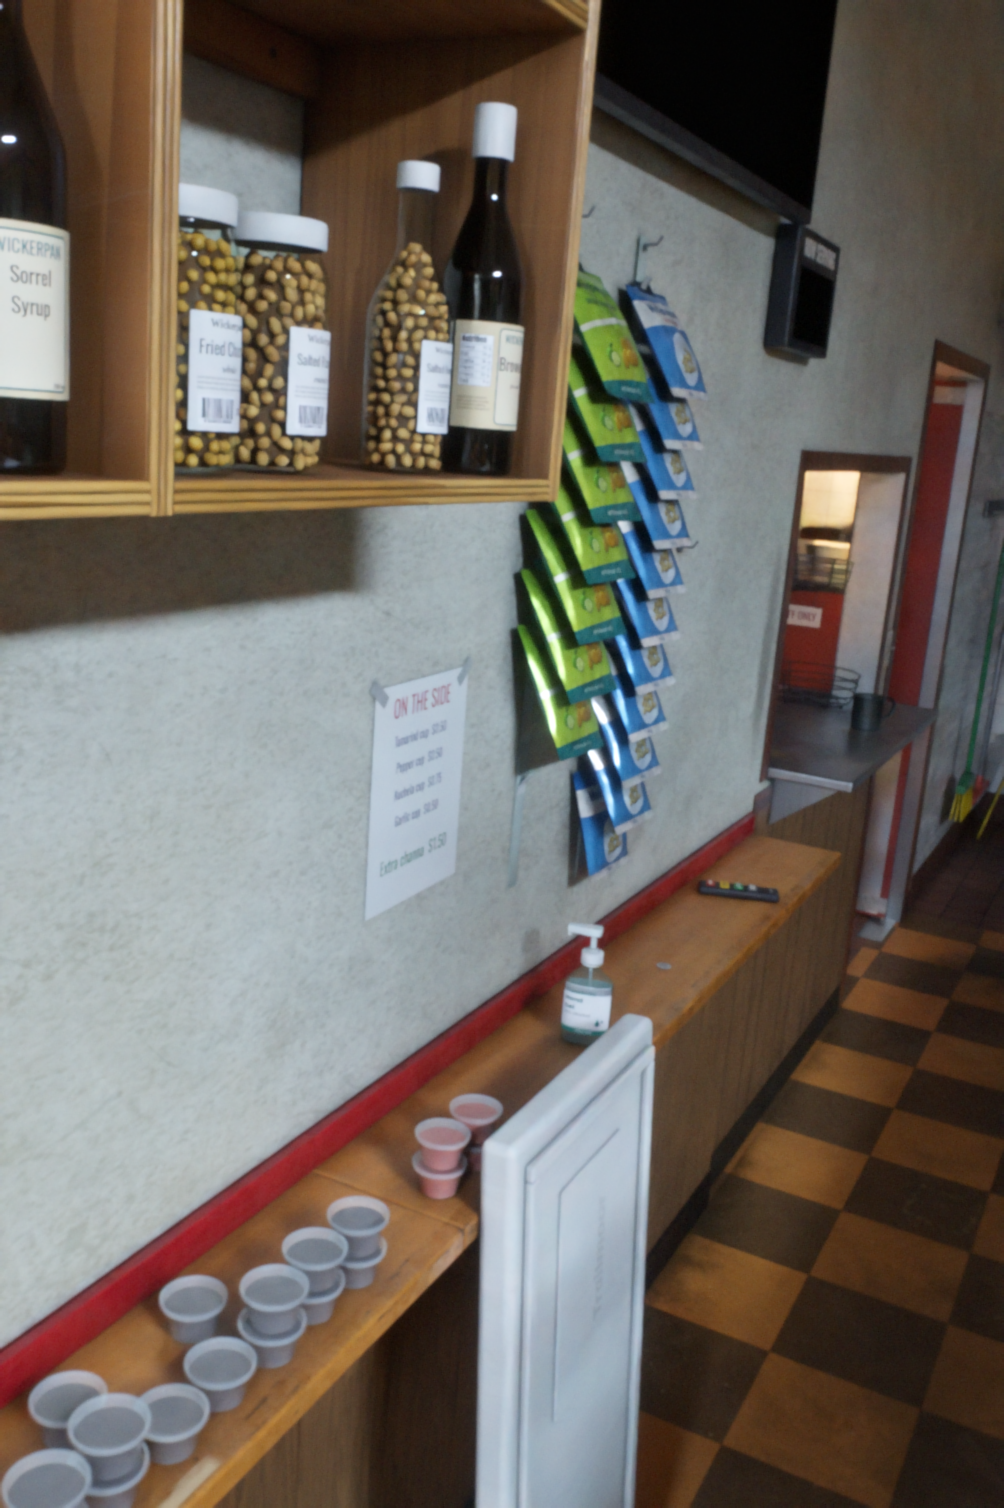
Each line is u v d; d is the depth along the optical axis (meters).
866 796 4.257
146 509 0.744
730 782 2.870
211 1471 1.115
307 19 1.132
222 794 1.313
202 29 1.081
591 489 1.722
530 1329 1.527
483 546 1.698
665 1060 2.756
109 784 1.168
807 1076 3.973
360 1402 1.786
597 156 1.787
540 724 1.948
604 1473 1.852
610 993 1.914
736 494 2.560
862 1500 2.389
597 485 1.733
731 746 2.829
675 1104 2.881
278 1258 1.400
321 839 1.485
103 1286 1.265
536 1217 1.505
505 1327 1.509
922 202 3.492
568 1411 1.699
